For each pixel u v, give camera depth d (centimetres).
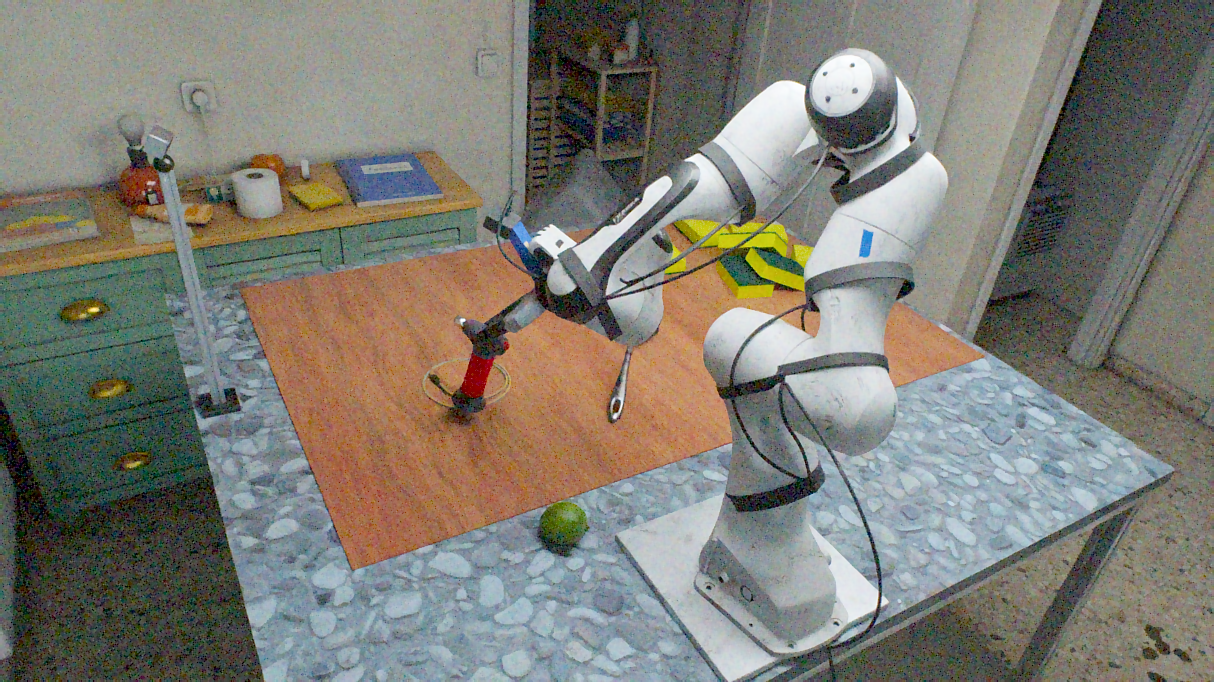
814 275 95.4
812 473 102.9
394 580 113.0
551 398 149.9
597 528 124.1
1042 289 397.4
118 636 203.8
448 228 237.2
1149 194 309.8
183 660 199.7
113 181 224.8
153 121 222.1
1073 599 165.6
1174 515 272.7
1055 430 154.5
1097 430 155.5
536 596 112.6
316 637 104.5
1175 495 281.4
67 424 211.2
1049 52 223.8
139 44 211.5
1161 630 231.5
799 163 103.7
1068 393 329.3
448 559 116.8
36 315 194.8
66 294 195.7
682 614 110.4
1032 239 368.6
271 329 161.5
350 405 143.6
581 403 149.3
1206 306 310.3
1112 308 331.5
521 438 139.8
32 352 197.9
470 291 180.0
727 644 106.9
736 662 104.7
